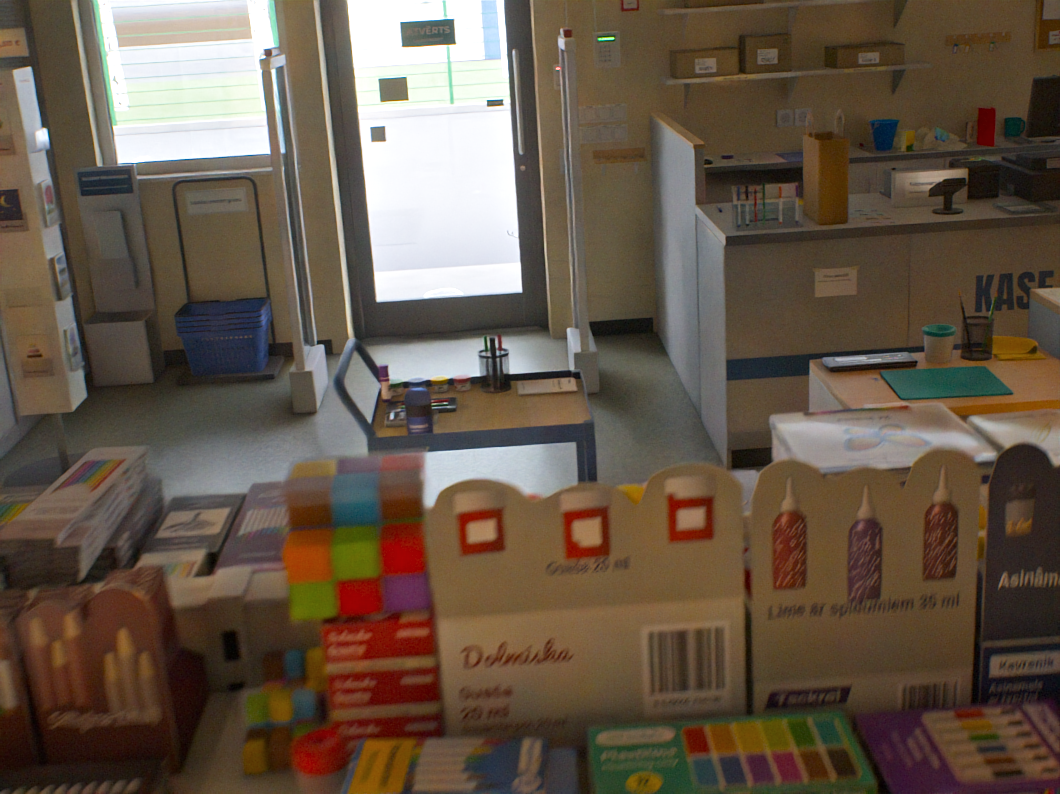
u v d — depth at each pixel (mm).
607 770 925
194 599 1135
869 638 983
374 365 3402
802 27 6472
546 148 6601
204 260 6703
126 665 998
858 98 6585
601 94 6532
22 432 5833
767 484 943
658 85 6529
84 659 995
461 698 985
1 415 5642
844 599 972
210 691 1151
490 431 3026
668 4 6416
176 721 1029
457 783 908
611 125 6570
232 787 1007
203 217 6638
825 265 4700
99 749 1021
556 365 6416
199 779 1027
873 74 6553
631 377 6152
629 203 6699
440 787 904
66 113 6461
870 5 6453
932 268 4718
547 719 993
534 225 6950
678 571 960
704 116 6583
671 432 5387
